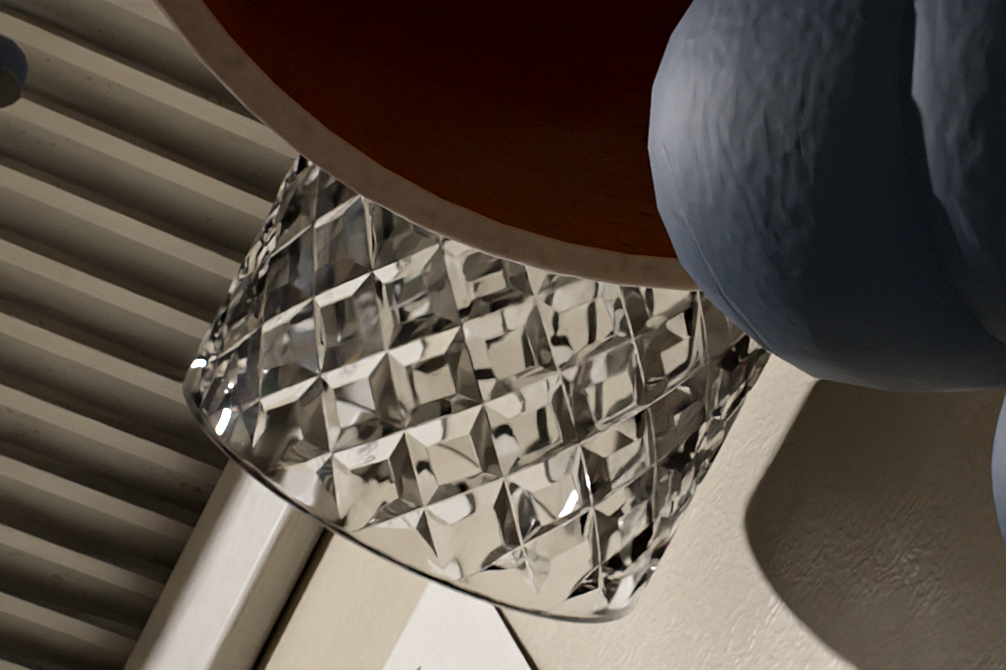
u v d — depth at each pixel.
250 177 1.068
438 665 0.889
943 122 0.055
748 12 0.059
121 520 1.083
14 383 1.124
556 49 0.224
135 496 1.164
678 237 0.062
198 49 0.161
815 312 0.059
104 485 1.156
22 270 1.041
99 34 1.034
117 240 1.048
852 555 0.718
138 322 1.062
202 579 1.043
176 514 1.174
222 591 1.022
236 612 1.008
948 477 0.694
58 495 1.072
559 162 0.187
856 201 0.057
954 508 0.687
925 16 0.056
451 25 0.225
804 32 0.058
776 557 0.748
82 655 1.111
